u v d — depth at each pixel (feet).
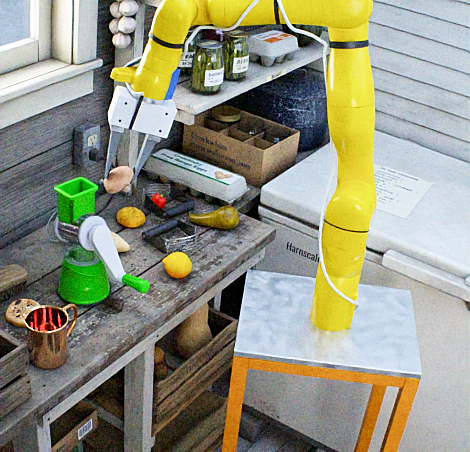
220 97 6.461
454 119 8.198
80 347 5.215
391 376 5.234
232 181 7.009
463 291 6.153
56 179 6.571
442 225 6.776
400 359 5.307
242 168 7.459
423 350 6.784
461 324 6.459
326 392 7.636
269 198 7.063
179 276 5.960
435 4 7.792
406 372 5.197
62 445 6.152
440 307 6.514
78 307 5.590
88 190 5.346
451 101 8.128
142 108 4.877
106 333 5.374
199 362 6.943
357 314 5.715
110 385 6.812
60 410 5.081
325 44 4.765
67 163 6.620
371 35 8.339
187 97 6.383
